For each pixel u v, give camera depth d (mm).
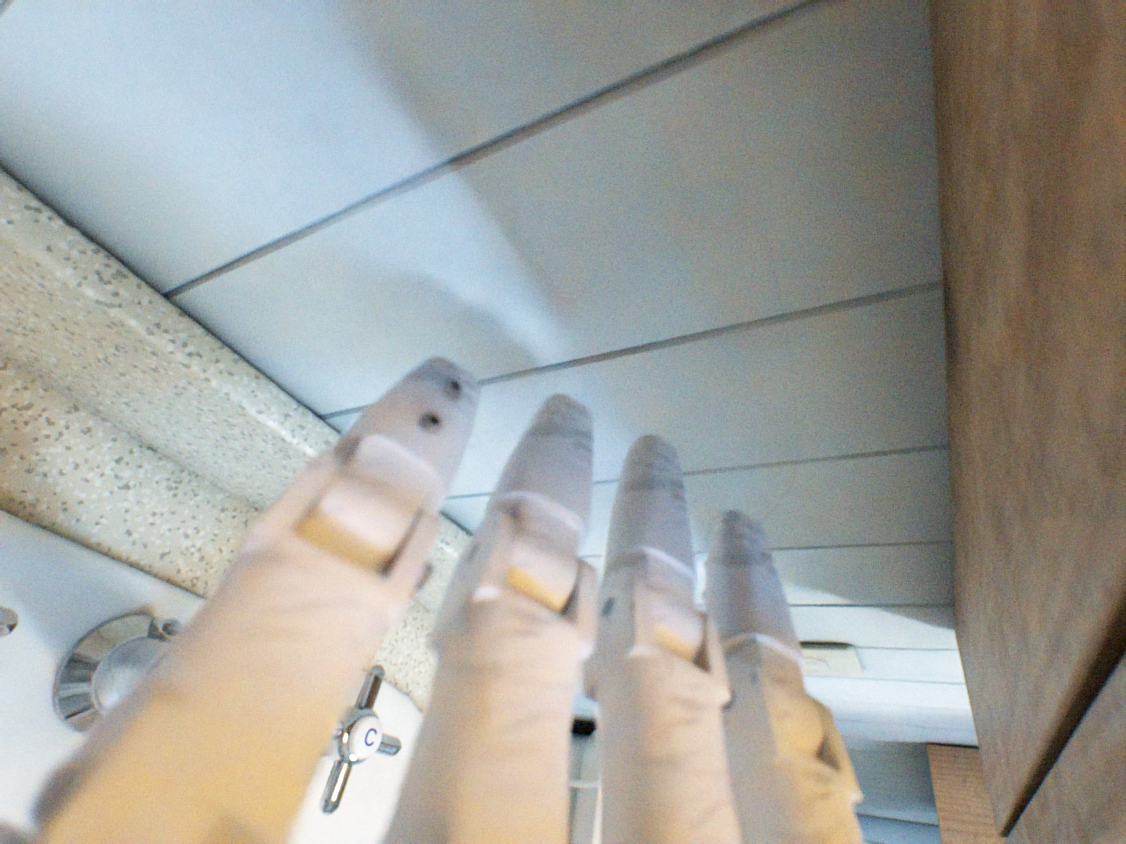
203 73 149
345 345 232
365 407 269
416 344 224
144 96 158
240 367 245
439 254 185
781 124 134
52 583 243
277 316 225
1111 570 68
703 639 73
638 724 57
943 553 282
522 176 157
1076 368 68
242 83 150
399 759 388
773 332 186
